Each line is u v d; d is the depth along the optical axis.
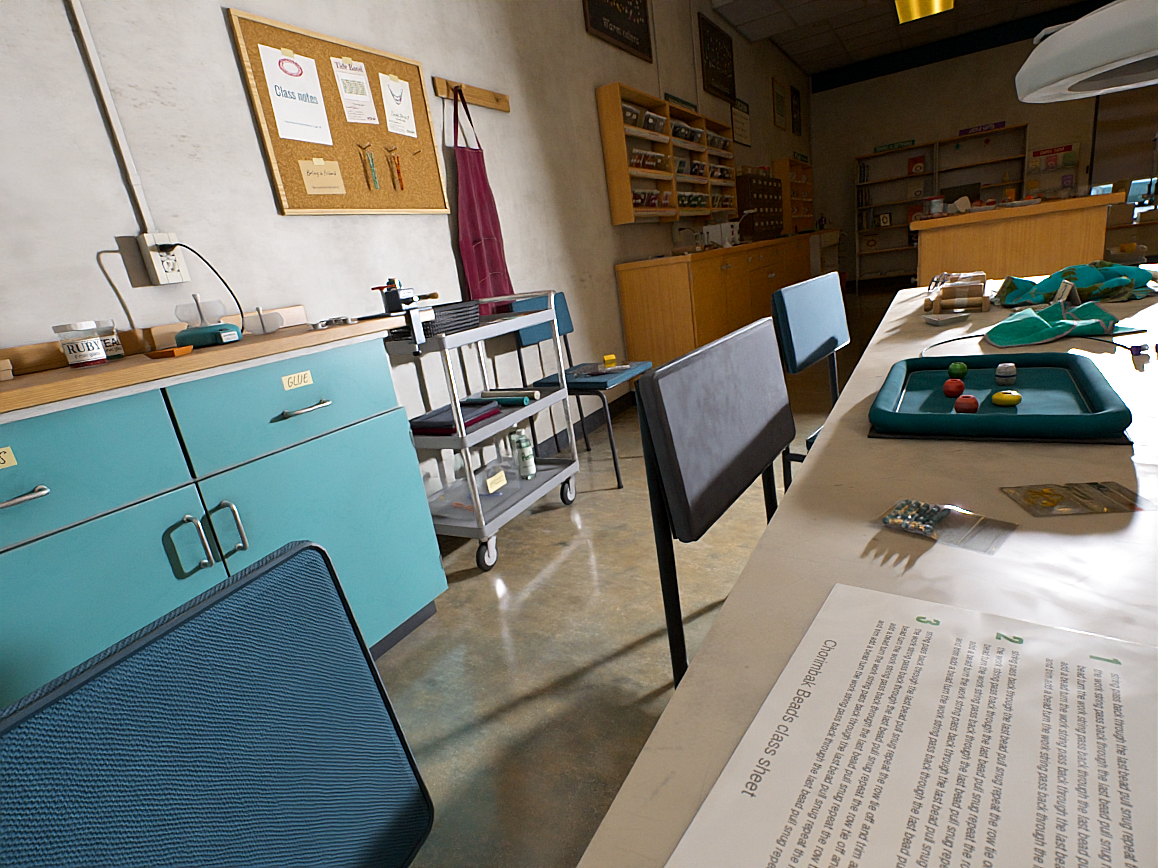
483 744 1.278
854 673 0.280
